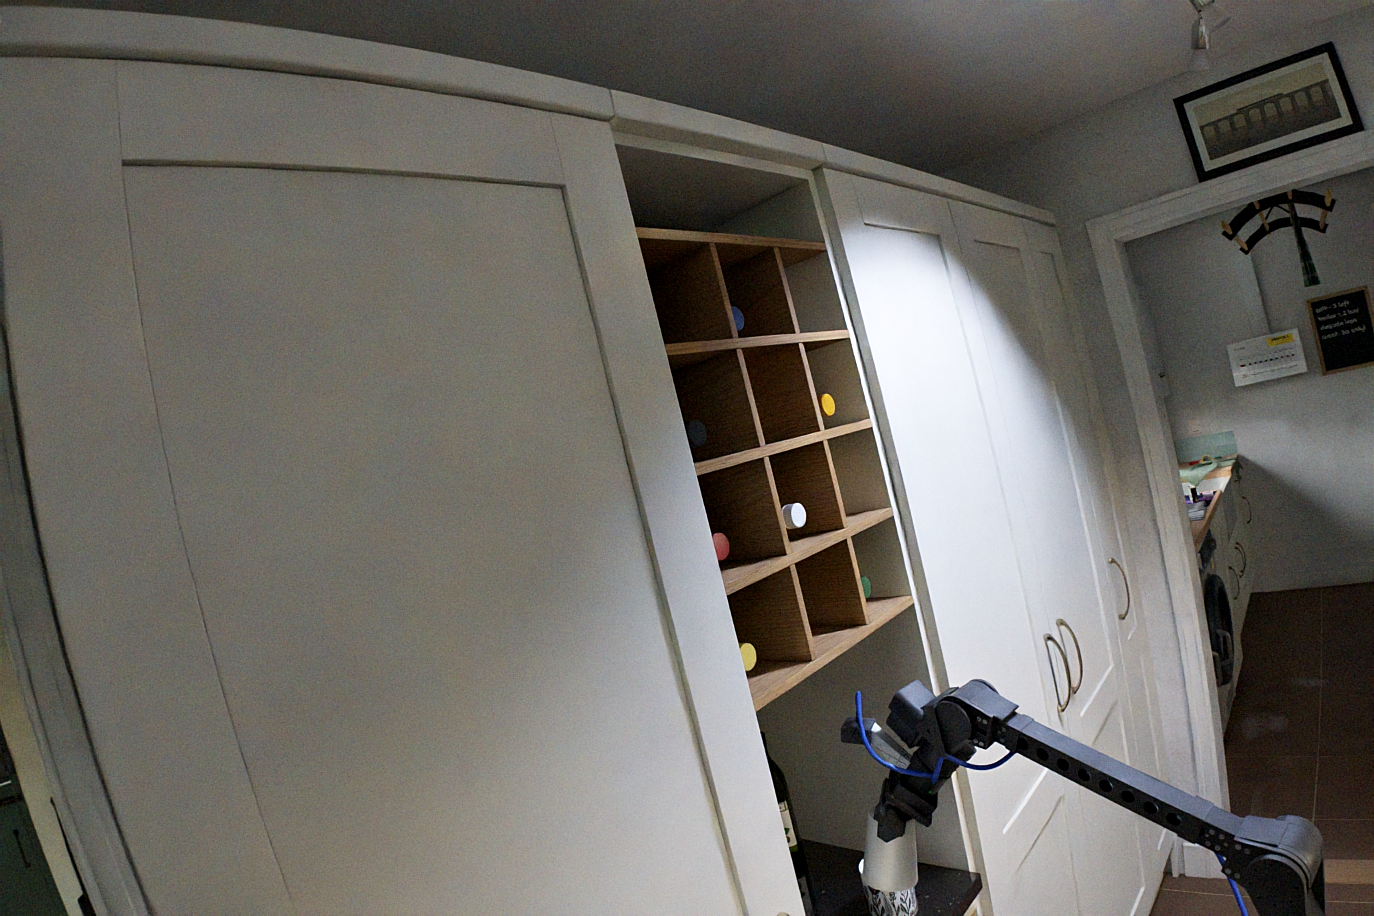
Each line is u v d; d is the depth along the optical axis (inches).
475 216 27.15
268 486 20.50
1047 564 60.78
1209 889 77.07
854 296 45.56
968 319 57.36
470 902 22.33
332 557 21.49
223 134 20.59
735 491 39.19
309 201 22.65
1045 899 52.29
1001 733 34.00
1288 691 115.10
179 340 19.30
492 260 27.38
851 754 50.82
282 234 21.87
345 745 20.70
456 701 23.44
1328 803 82.66
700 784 30.09
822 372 47.27
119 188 18.27
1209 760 78.09
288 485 20.92
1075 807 58.07
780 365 42.62
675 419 32.36
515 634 25.42
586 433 29.16
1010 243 68.55
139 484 17.80
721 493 39.90
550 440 27.90
